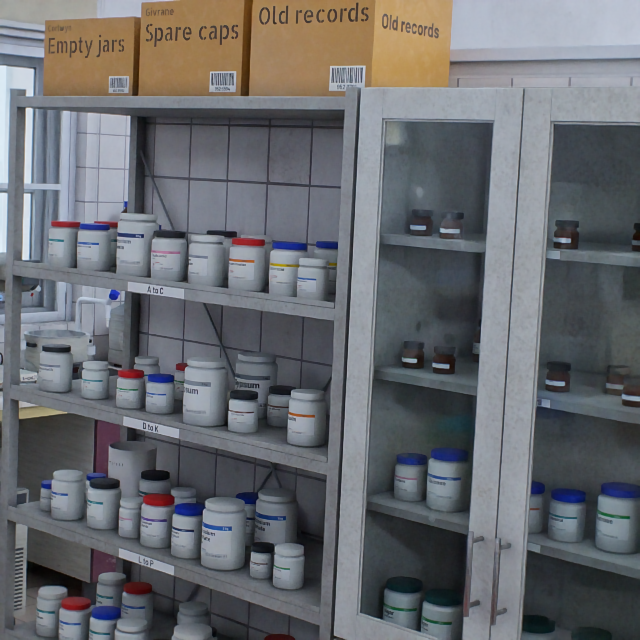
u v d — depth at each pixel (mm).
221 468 3815
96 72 3508
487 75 3171
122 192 6278
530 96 2567
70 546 5664
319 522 3581
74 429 5608
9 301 3679
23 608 5306
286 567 3136
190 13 3266
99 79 3503
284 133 3595
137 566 4075
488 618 2690
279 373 3651
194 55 3265
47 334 5791
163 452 3973
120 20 3443
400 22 2987
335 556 2955
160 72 3340
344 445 2916
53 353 3661
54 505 3653
